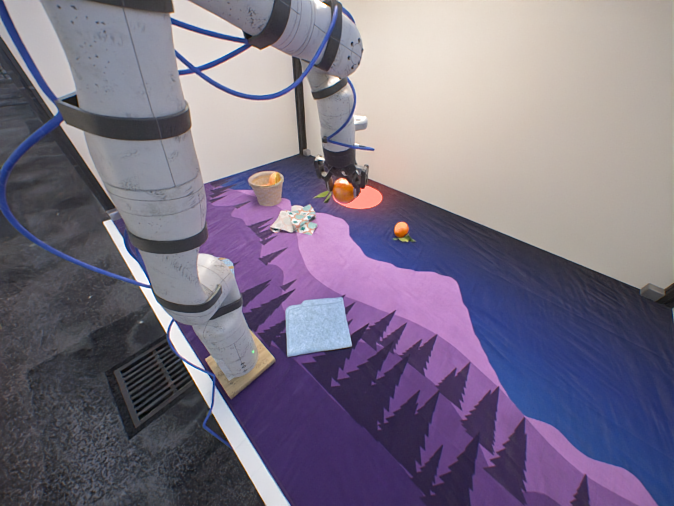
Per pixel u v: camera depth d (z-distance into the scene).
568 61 0.723
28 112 5.856
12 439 1.215
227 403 0.560
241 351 0.533
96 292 1.908
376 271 0.886
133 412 1.316
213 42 1.098
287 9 0.269
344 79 0.428
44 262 2.137
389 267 0.903
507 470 0.484
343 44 0.349
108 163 0.218
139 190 0.238
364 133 1.334
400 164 1.272
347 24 0.341
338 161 0.540
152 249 0.285
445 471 0.481
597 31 0.663
